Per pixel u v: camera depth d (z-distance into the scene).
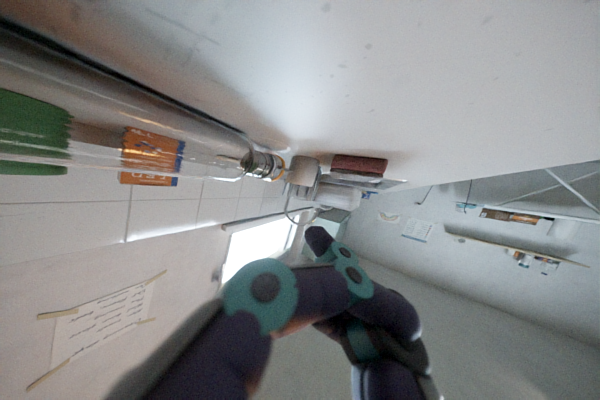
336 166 0.161
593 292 1.281
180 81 0.070
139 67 0.064
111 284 0.336
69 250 0.267
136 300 0.388
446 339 1.108
